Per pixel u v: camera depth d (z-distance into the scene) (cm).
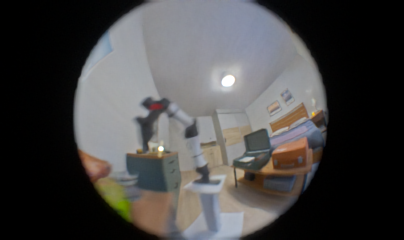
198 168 38.2
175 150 267.3
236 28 50.8
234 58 112.6
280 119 161.4
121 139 44.2
